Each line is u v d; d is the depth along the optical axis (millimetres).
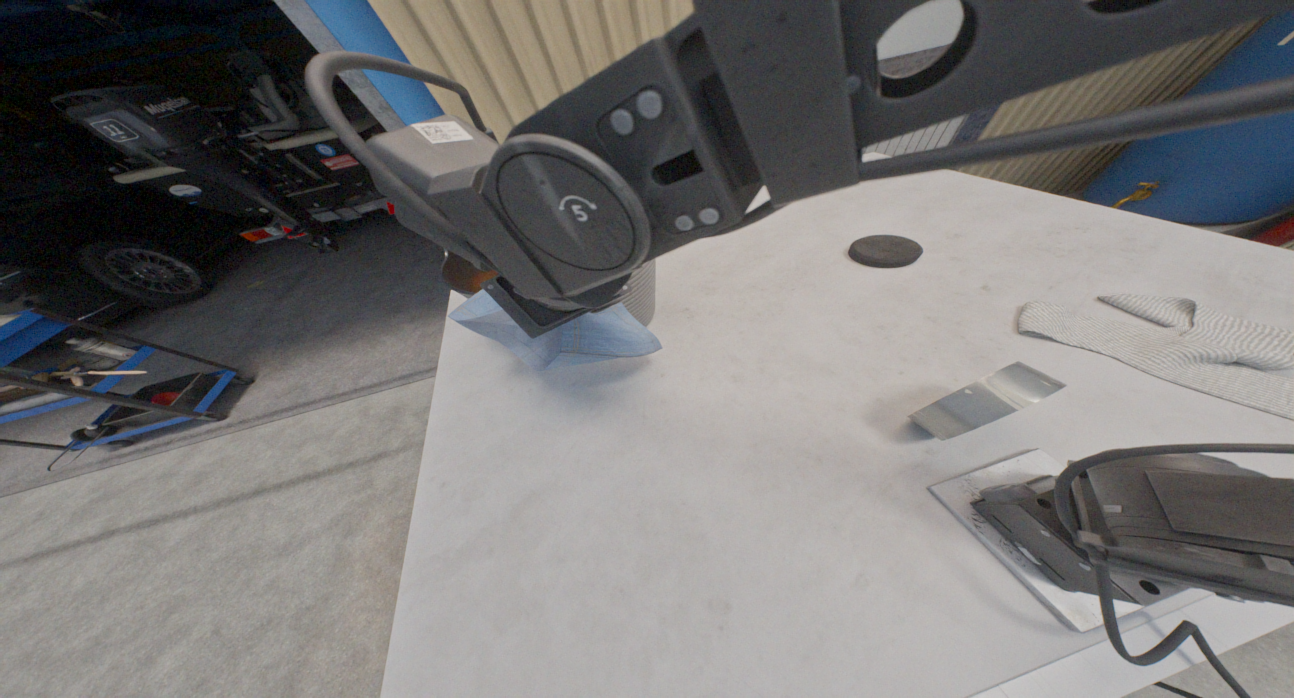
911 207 770
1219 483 173
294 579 1071
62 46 4043
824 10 51
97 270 2348
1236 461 323
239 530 1226
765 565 319
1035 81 56
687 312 614
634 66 64
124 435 1540
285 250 3499
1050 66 54
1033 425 376
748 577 314
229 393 1841
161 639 1003
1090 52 51
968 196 768
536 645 301
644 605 311
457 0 617
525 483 417
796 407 438
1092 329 453
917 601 285
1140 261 536
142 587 1126
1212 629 251
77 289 2253
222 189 2308
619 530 361
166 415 1573
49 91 4306
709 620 296
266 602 1034
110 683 941
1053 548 259
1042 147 58
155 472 1497
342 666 890
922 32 908
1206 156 1127
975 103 61
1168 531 178
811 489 362
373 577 1040
